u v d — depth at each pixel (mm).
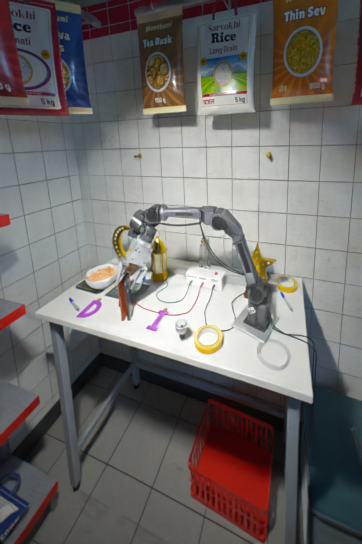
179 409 1539
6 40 734
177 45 1000
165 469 1274
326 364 1254
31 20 834
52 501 1151
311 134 1087
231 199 1271
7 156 1204
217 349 804
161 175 1389
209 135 1250
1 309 974
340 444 1004
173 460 1306
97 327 928
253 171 1206
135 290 1146
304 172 1126
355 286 1138
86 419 1512
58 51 873
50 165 1415
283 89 889
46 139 1387
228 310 999
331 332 1216
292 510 789
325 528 840
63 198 1503
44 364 1431
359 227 1088
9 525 964
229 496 1173
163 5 1076
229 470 1258
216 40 939
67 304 1067
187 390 1602
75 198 1588
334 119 1046
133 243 932
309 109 1072
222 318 955
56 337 1061
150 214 909
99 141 1497
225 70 932
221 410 1525
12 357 1266
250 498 1166
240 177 1234
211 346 800
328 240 1143
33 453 1373
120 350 1770
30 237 1320
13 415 1005
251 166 1205
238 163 1225
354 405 1141
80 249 1640
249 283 860
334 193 1098
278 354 788
